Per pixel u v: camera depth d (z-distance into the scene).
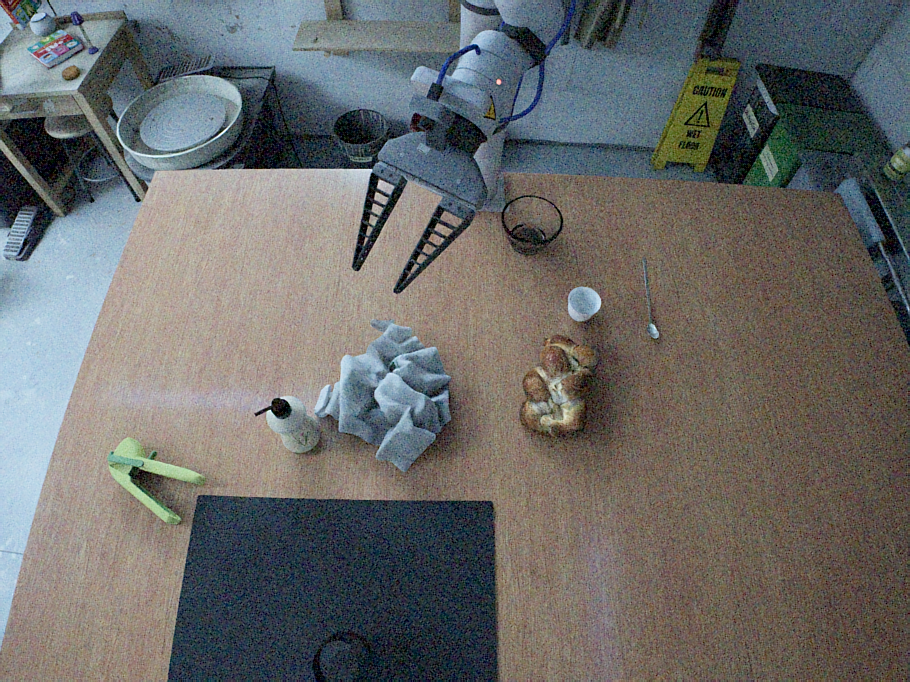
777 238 1.242
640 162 2.646
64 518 0.863
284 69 2.286
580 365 1.001
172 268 1.132
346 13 2.053
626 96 2.394
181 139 1.880
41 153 2.343
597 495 0.928
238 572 0.837
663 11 2.008
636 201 1.278
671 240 1.221
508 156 2.622
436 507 0.905
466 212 0.556
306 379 1.016
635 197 1.284
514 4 0.528
